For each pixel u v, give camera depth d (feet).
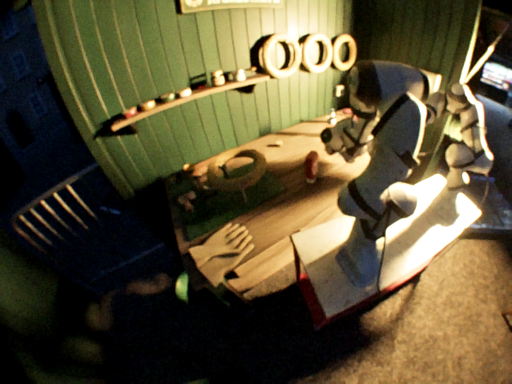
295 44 3.496
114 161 2.536
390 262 2.236
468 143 2.304
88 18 1.205
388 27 4.046
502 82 20.746
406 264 2.183
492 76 21.881
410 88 1.178
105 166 2.329
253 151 2.973
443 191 2.693
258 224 2.521
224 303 3.515
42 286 1.539
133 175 2.933
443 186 2.707
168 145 3.184
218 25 2.591
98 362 1.787
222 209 2.691
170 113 2.917
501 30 2.758
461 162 2.176
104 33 1.502
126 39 1.786
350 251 2.117
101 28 1.429
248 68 3.324
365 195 1.489
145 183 3.183
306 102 4.898
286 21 3.292
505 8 2.765
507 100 21.193
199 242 2.267
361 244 1.944
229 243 2.205
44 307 1.325
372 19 4.260
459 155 2.159
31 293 1.167
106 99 2.023
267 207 2.757
